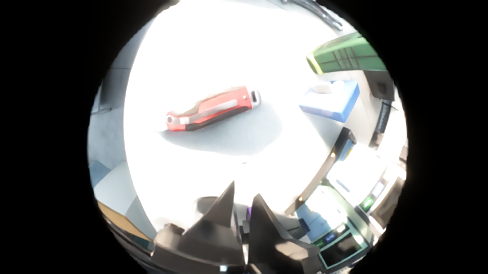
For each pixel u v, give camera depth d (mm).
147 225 607
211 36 73
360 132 194
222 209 55
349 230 92
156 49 60
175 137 117
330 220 138
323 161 194
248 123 129
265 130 138
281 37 84
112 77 372
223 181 161
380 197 66
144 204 157
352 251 61
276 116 132
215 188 165
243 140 138
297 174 190
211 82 100
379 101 167
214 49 82
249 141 140
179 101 100
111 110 542
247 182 171
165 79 84
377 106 174
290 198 226
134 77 66
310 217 185
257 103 104
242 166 152
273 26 74
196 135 122
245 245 203
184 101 102
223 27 69
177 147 123
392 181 53
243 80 106
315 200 194
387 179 63
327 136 166
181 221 201
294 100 126
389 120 150
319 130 156
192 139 123
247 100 100
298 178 196
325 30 73
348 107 65
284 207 241
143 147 110
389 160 67
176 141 119
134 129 95
